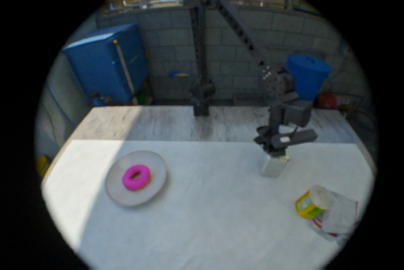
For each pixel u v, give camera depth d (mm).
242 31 432
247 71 2105
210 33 1759
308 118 408
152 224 457
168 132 740
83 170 590
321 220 447
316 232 423
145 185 519
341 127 756
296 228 438
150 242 421
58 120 1287
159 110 865
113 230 439
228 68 2086
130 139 711
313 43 1739
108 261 376
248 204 498
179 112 849
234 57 1968
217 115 827
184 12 1588
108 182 512
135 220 464
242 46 1857
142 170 536
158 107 886
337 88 2178
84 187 537
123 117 828
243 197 515
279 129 460
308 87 1644
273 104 430
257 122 783
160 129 755
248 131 738
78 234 419
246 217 470
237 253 401
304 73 1555
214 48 1893
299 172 576
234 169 592
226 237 431
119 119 817
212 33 1758
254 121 789
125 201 471
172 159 628
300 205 452
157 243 420
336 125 767
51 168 592
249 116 818
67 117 1333
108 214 473
